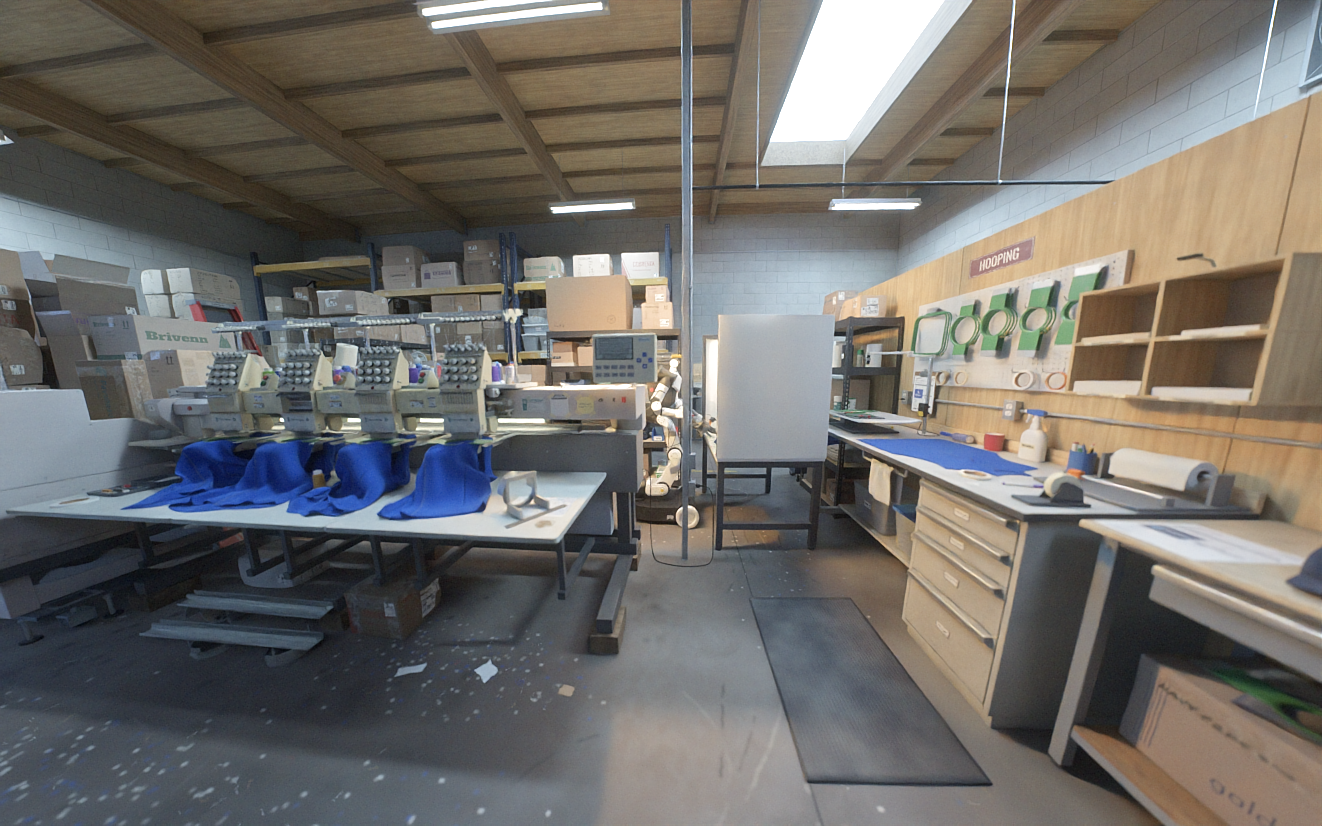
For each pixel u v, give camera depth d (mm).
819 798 969
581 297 3561
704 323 6237
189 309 3590
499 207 5851
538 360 6130
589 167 4743
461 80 3205
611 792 995
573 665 1465
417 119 3695
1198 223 1057
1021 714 1119
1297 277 774
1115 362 1257
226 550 2070
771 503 3309
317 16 2522
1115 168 2734
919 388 2431
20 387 2276
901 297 2672
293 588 1962
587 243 6161
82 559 2223
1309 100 842
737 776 1034
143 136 3643
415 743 1126
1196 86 2245
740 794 986
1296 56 1839
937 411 2291
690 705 1277
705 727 1192
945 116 3363
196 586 1906
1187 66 2283
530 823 918
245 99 2928
